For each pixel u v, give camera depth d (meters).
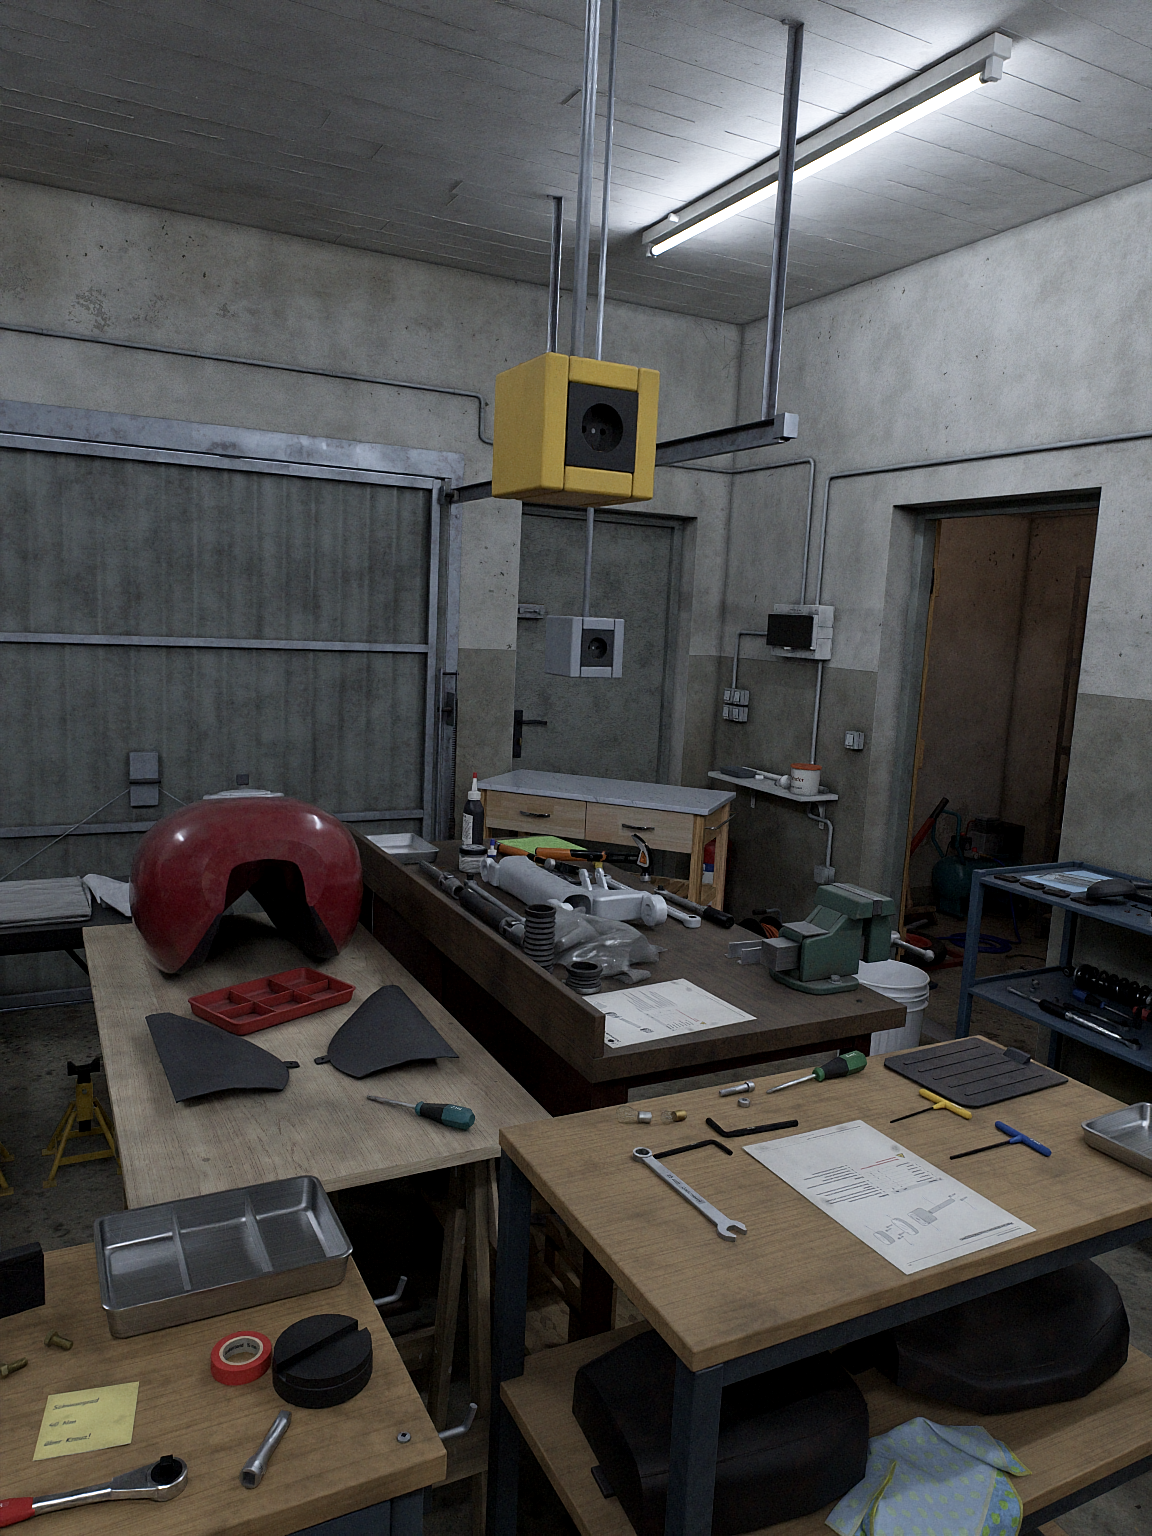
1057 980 3.288
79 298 3.682
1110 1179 1.388
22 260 3.590
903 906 4.406
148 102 2.938
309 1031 1.958
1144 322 3.148
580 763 5.036
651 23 2.426
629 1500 1.229
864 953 2.058
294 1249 1.183
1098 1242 1.307
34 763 3.833
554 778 4.560
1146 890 2.966
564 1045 1.721
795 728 4.624
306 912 2.238
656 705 5.179
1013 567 5.915
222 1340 1.016
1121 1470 1.408
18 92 2.918
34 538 3.732
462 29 2.489
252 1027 1.929
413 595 4.387
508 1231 1.440
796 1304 1.103
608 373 0.891
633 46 2.526
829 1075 1.640
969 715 5.933
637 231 3.752
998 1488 1.327
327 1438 0.923
